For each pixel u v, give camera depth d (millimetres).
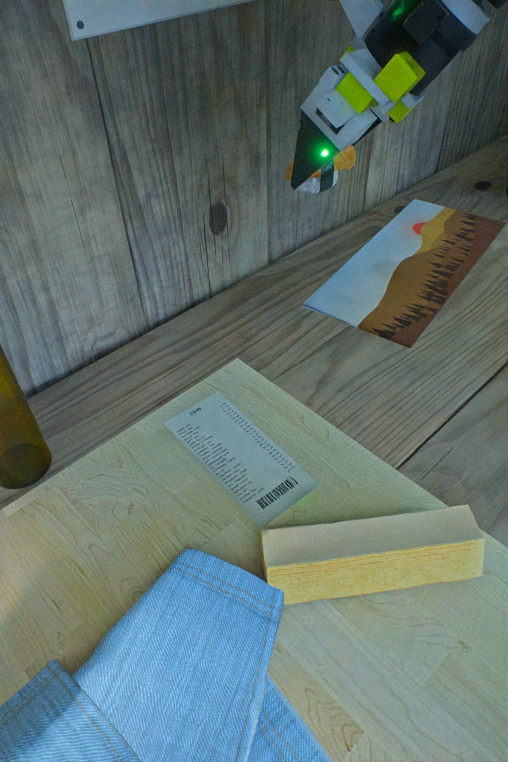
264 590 358
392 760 309
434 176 853
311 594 368
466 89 832
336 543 367
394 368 544
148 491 443
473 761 308
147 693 327
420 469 456
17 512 432
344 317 600
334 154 383
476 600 373
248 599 359
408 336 574
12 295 480
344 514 424
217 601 361
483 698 330
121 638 340
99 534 417
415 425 491
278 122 597
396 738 317
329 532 372
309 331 589
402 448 472
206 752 310
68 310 529
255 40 523
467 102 853
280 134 608
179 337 588
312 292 640
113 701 322
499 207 776
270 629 351
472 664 344
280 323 600
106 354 592
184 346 577
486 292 632
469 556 370
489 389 520
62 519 427
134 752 289
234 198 608
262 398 515
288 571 357
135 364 559
